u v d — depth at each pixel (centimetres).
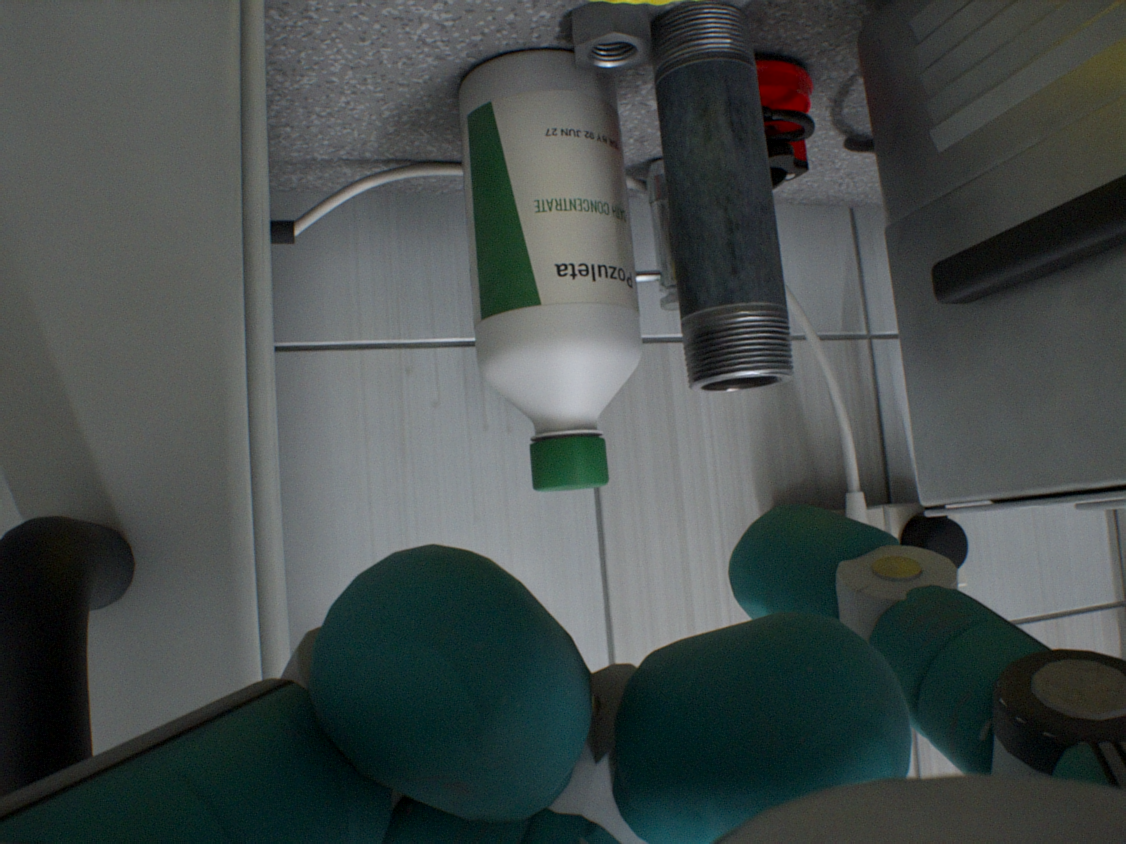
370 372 52.4
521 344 38.0
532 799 8.2
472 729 7.1
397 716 7.0
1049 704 9.1
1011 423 30.3
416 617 7.2
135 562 13.0
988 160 30.6
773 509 14.5
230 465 13.5
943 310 33.3
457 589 7.4
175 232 13.7
